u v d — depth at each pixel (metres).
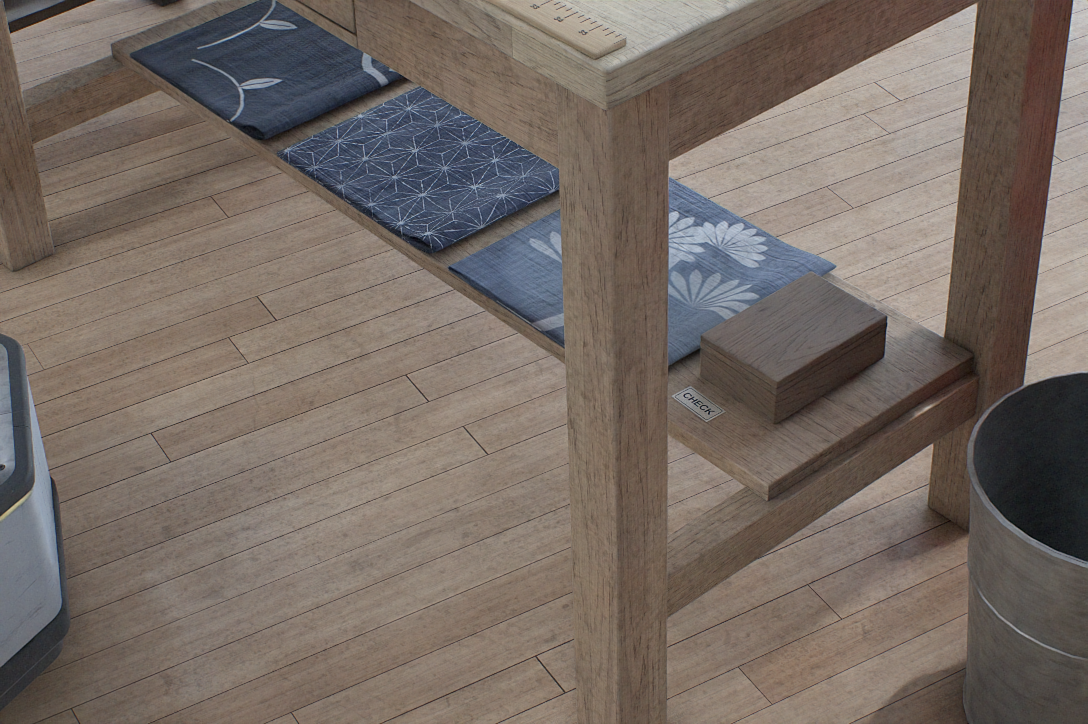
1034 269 2.050
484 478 2.303
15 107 2.522
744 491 1.972
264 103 2.485
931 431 2.080
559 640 2.111
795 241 2.629
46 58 3.038
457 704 2.049
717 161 2.775
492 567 2.195
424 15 1.692
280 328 2.524
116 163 2.816
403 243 2.272
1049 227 2.636
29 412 2.012
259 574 2.198
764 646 2.096
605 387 1.702
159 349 2.499
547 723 2.026
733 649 2.094
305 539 2.237
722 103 1.654
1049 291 2.533
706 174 2.752
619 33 1.508
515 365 2.455
